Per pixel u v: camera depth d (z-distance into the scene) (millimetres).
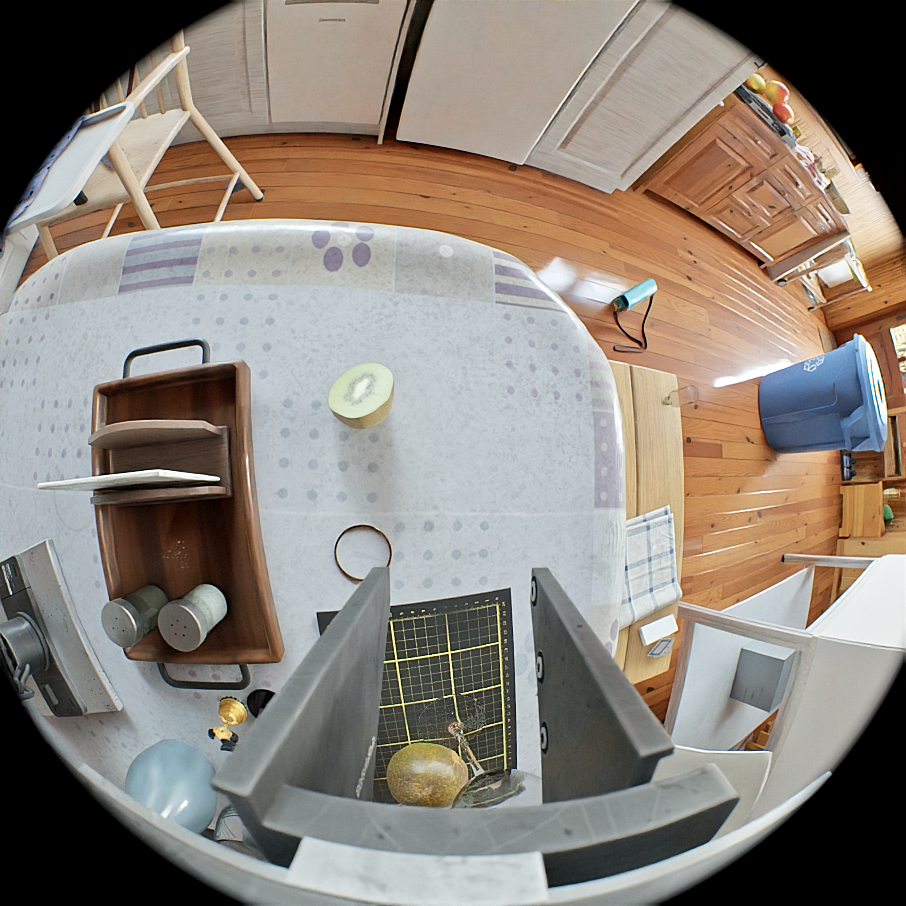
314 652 52
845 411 1043
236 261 302
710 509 1407
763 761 343
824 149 853
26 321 214
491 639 333
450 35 647
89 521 243
